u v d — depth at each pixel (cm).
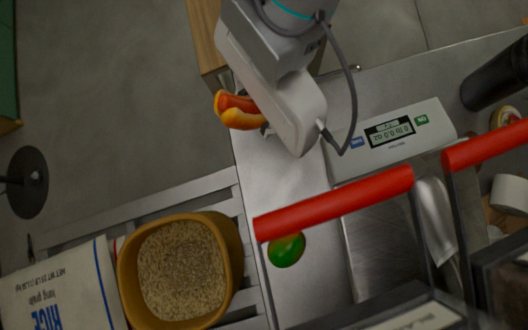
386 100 74.3
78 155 163.7
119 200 161.5
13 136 165.9
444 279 60.6
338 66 162.6
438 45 162.0
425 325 22.1
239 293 137.4
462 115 73.5
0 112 144.7
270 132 51.2
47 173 162.4
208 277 117.4
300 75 44.3
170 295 116.6
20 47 169.3
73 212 161.9
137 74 165.4
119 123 164.1
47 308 104.3
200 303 113.9
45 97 166.6
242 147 74.5
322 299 71.9
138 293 109.5
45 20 169.8
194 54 165.1
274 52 34.0
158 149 162.6
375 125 68.9
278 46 34.5
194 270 118.3
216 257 116.1
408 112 69.2
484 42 74.5
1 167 165.0
